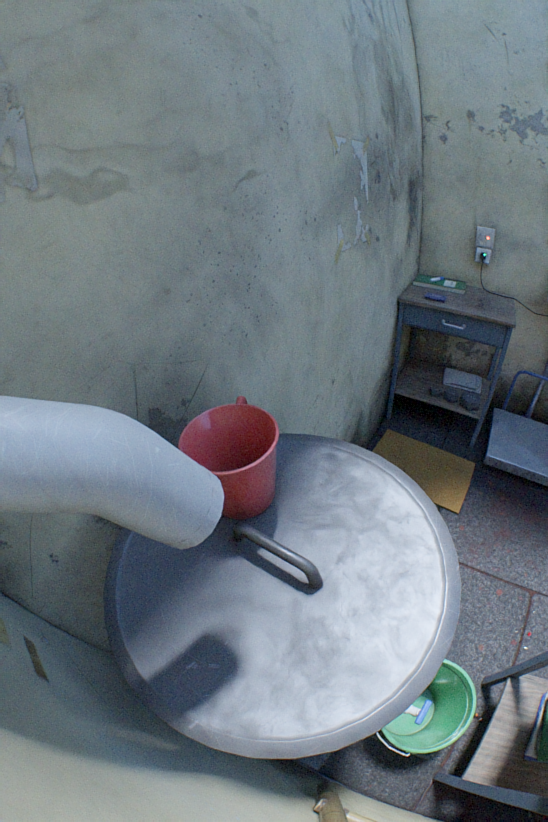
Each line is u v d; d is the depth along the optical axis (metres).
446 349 2.040
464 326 1.450
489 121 1.082
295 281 0.785
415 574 0.333
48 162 0.273
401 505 0.413
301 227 0.735
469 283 1.705
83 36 0.202
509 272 1.510
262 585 0.349
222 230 0.543
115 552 0.392
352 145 0.807
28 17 0.129
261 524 0.418
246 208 0.571
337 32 0.555
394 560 0.352
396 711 0.214
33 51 0.170
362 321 1.252
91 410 0.159
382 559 0.356
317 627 0.302
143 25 0.248
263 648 0.289
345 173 0.824
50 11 0.143
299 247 0.754
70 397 0.410
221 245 0.554
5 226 0.266
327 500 0.437
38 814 0.057
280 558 0.339
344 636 0.290
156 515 0.173
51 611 0.443
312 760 0.532
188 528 0.192
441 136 1.296
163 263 0.470
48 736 0.157
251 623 0.313
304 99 0.577
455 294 1.589
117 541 0.406
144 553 0.393
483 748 0.488
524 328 1.617
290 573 0.358
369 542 0.377
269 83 0.481
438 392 1.831
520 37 0.613
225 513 0.419
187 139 0.412
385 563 0.351
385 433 1.971
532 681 0.608
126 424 0.168
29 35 0.150
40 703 0.202
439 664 0.243
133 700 0.435
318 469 0.484
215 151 0.463
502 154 1.156
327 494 0.445
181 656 0.285
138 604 0.335
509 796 0.218
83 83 0.249
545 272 1.366
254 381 0.770
